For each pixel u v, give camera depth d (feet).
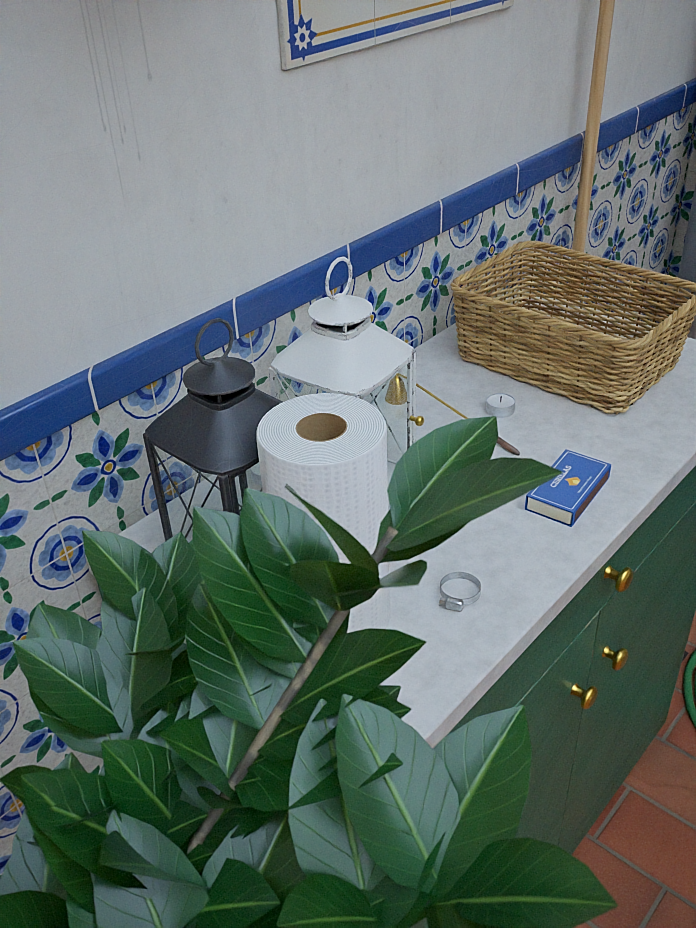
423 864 1.132
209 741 1.290
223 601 1.236
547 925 0.964
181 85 2.904
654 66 5.404
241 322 3.434
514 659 2.880
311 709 1.221
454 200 4.221
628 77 5.204
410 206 4.073
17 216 2.640
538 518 3.321
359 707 1.175
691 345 4.332
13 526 3.003
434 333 4.565
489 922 1.007
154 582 1.509
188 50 2.876
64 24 2.534
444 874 1.132
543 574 3.079
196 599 1.351
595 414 3.872
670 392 3.995
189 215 3.126
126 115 2.792
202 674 1.279
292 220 3.525
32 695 1.391
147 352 3.133
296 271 3.598
